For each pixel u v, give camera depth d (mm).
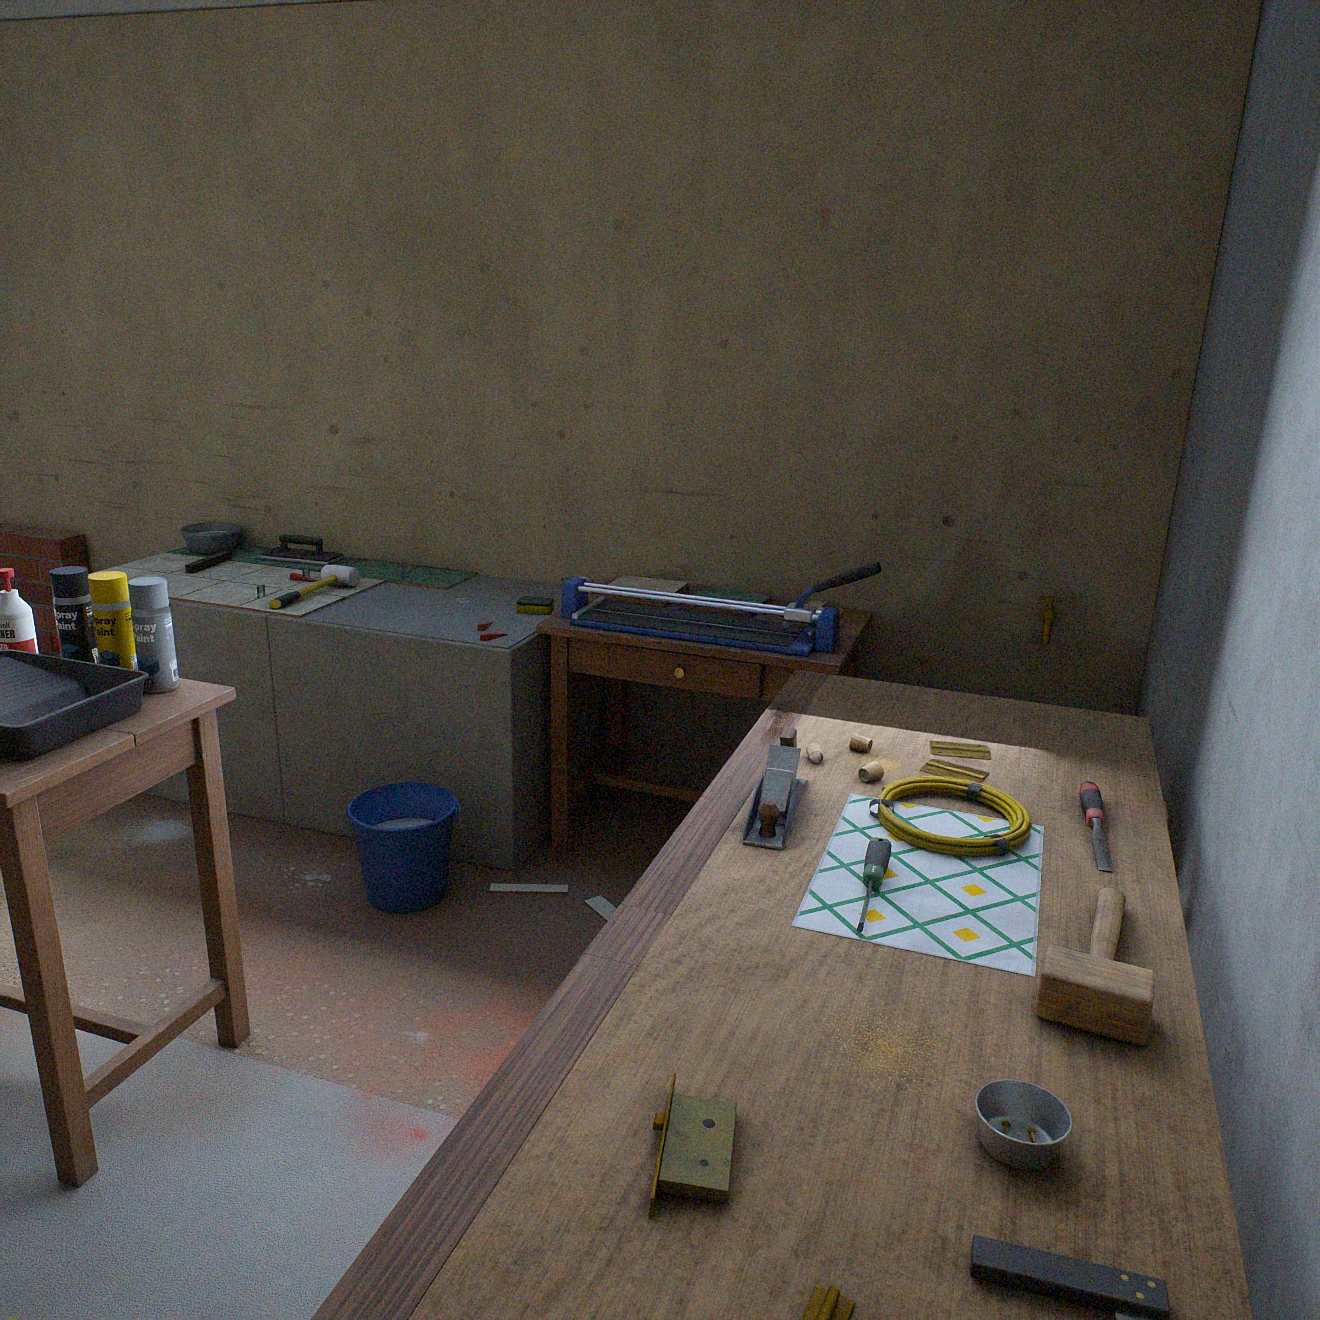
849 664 3045
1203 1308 889
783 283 2895
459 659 2817
